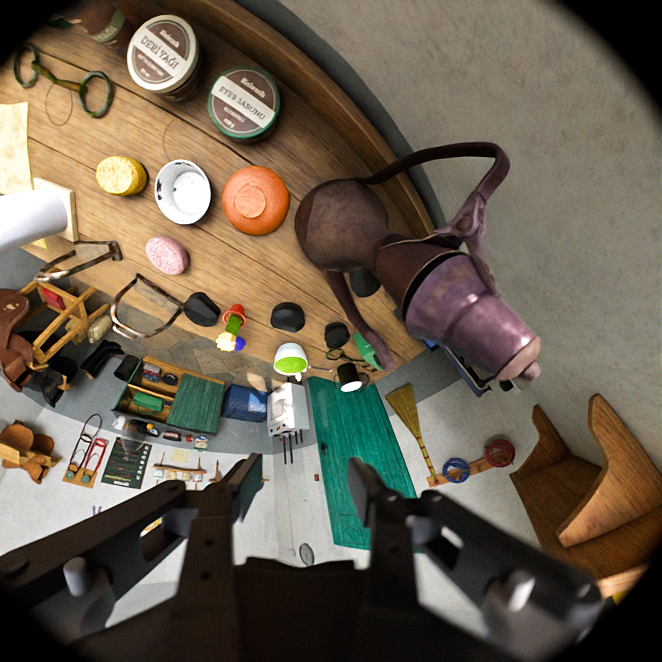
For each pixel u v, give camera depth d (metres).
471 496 0.554
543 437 0.200
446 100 0.058
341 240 0.161
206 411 1.659
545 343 0.149
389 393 1.362
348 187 0.167
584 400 0.090
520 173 0.061
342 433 1.533
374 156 0.172
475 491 0.554
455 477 0.674
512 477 0.226
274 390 2.526
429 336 0.076
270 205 0.209
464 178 0.117
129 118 0.083
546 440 0.191
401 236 0.103
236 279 0.329
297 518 1.332
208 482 1.414
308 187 0.231
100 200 0.142
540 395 0.220
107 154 0.102
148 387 1.598
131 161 0.118
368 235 0.130
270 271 0.332
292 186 0.226
